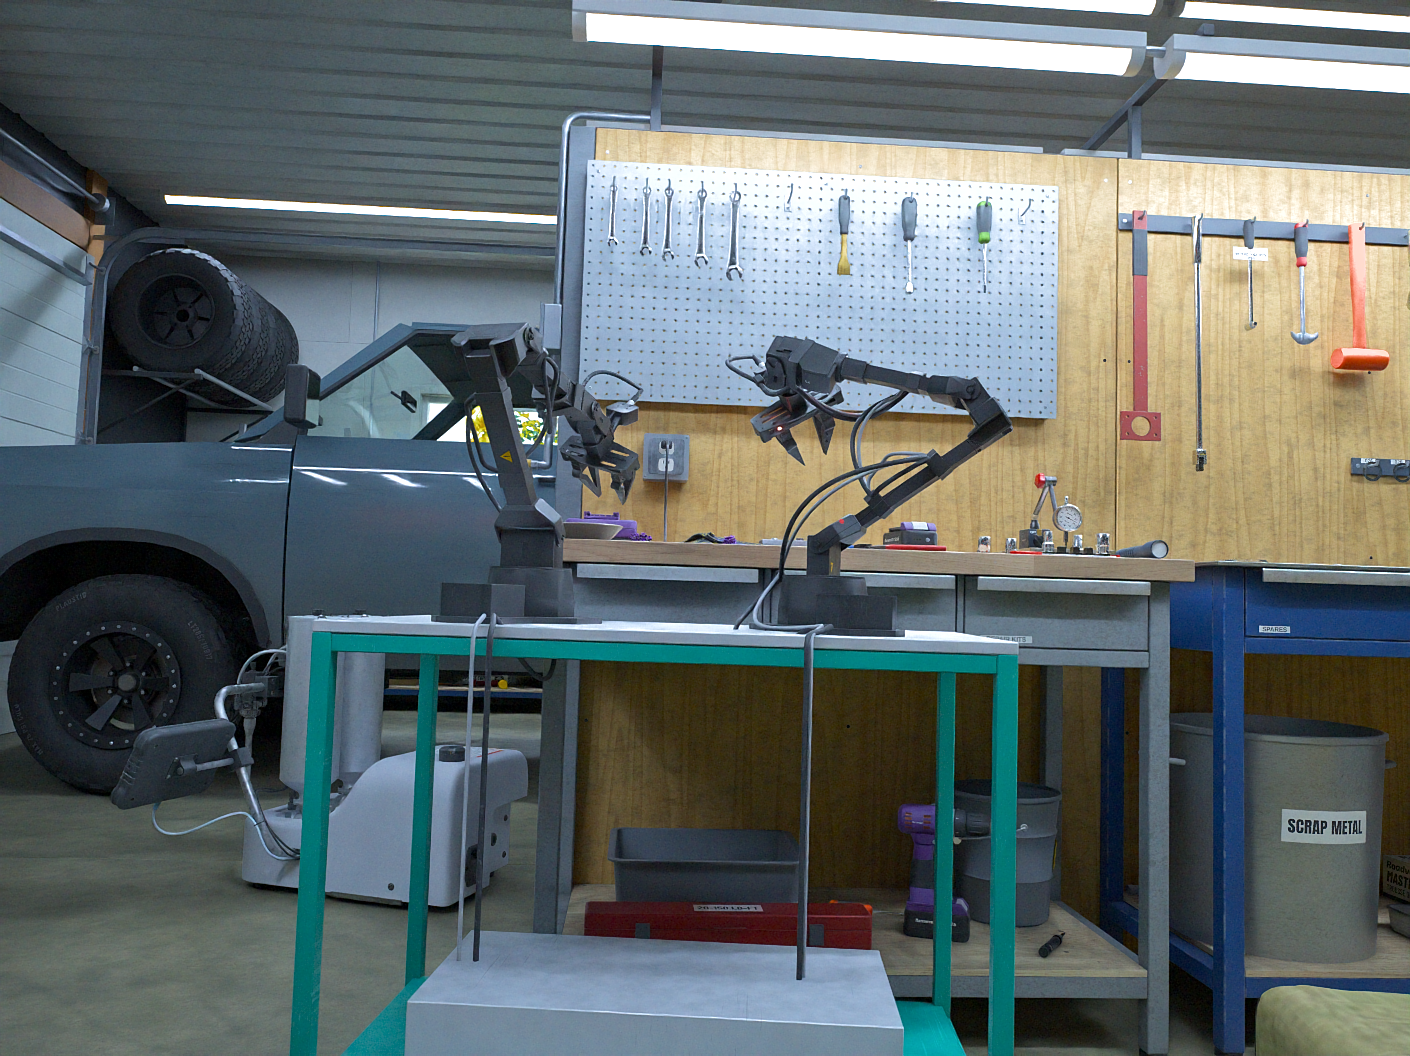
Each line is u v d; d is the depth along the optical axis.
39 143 5.681
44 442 5.672
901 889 2.388
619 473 1.828
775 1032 1.388
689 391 2.428
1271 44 2.273
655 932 1.913
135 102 5.320
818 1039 1.384
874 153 2.516
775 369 1.611
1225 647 1.949
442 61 4.789
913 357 2.468
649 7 2.188
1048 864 2.160
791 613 1.531
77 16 4.502
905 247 2.483
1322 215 2.580
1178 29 4.341
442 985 1.478
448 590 1.429
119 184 6.420
